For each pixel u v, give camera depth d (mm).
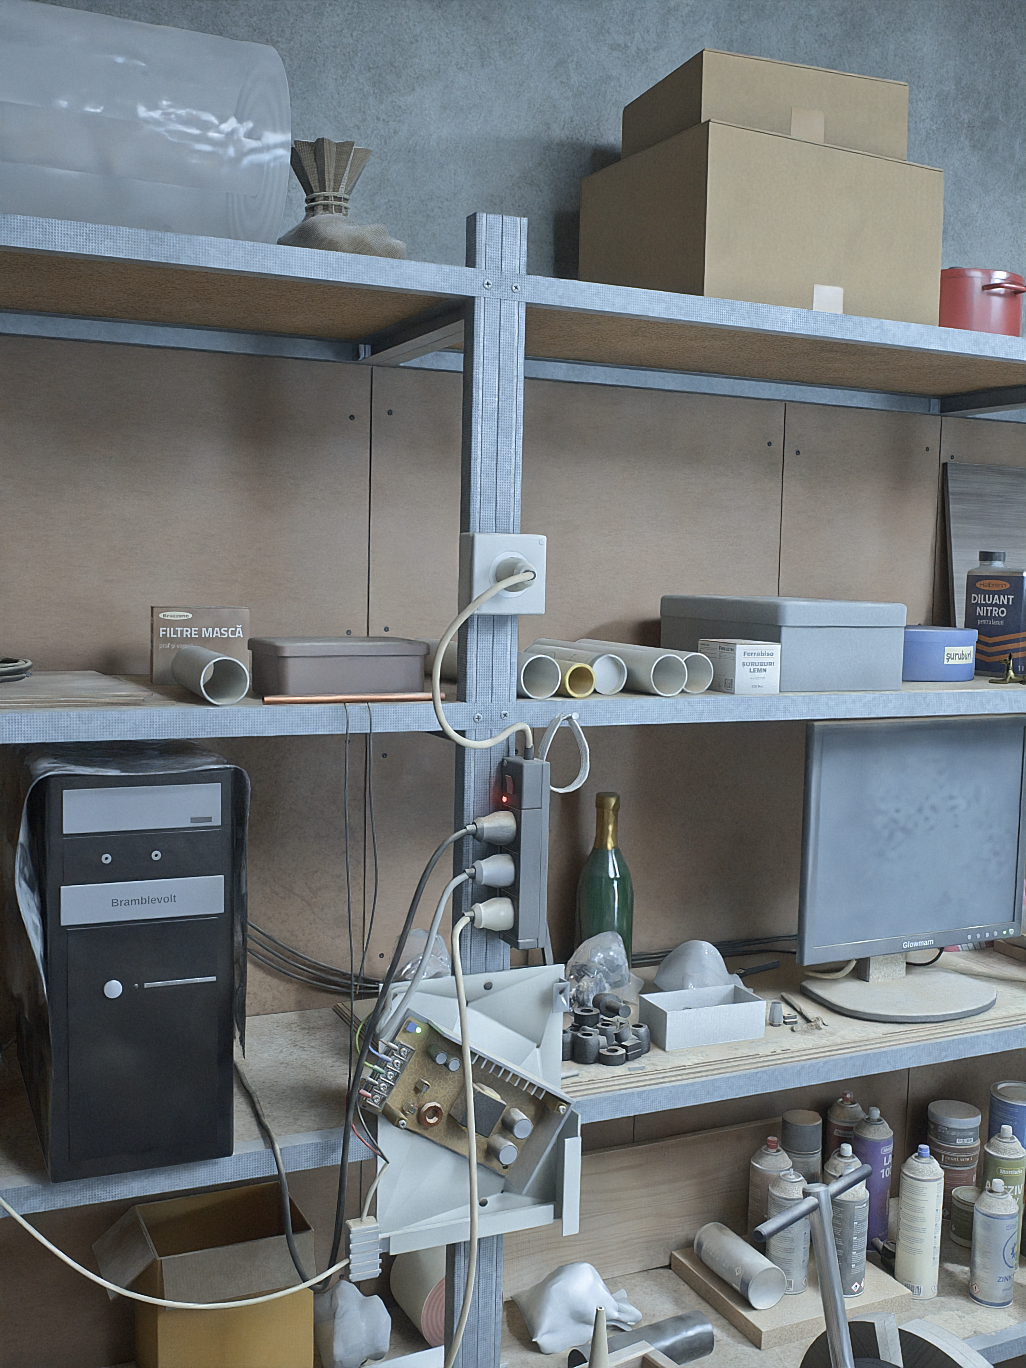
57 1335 1762
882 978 1958
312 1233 1729
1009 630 2017
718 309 1559
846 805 1830
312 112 1796
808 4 2102
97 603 1707
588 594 1995
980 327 1890
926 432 2230
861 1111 2223
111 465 1700
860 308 1732
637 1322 1937
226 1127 1371
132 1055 1324
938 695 1743
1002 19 2264
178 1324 1662
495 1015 1509
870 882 1860
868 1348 1088
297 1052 1706
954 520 2237
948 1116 2253
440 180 1878
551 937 2018
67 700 1342
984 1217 1987
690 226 1641
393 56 1835
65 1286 1761
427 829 1920
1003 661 1920
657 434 2020
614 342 1768
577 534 1979
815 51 2115
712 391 2056
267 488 1784
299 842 1843
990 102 2267
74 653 1700
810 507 2146
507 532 1474
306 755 1837
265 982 1840
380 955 1906
